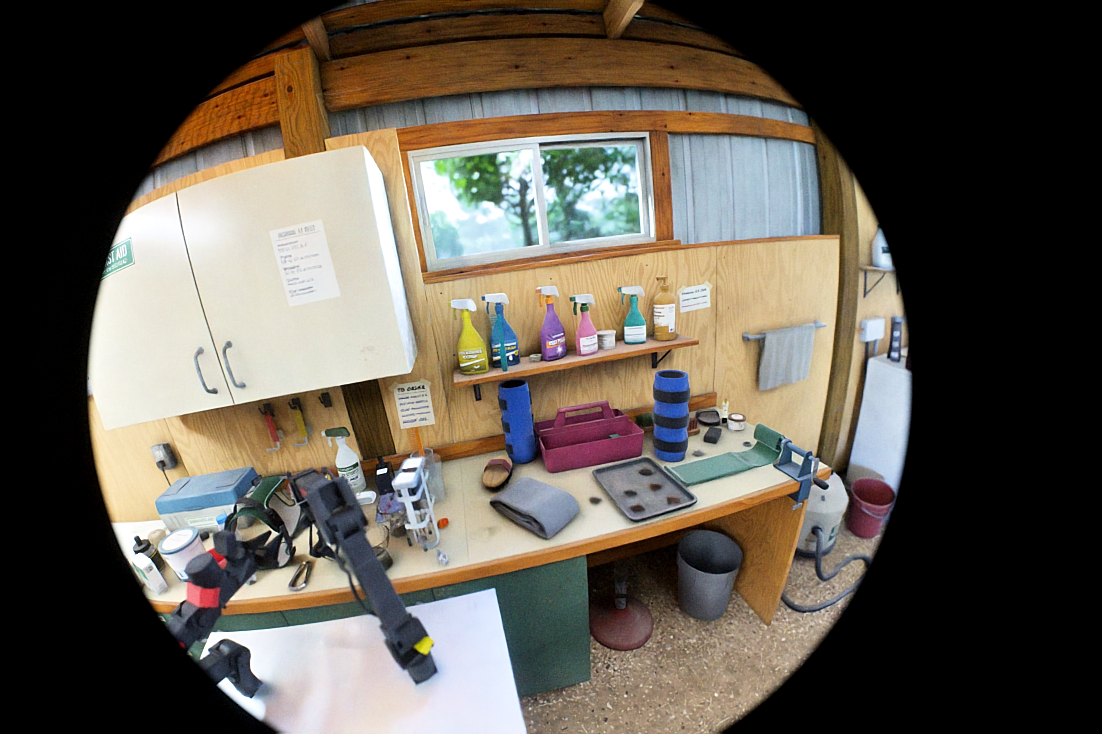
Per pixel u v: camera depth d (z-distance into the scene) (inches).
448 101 50.47
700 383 62.93
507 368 49.93
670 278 56.38
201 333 37.31
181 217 33.41
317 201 35.42
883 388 66.02
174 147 43.02
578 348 51.90
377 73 45.35
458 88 47.56
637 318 53.14
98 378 36.24
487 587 39.42
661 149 55.25
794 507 42.51
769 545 52.43
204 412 51.85
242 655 25.03
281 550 42.05
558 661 45.44
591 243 58.52
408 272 50.60
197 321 36.86
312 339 39.48
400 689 26.35
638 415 59.87
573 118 52.18
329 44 43.95
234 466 55.10
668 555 73.87
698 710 43.65
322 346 39.87
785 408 67.86
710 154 58.01
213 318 37.08
